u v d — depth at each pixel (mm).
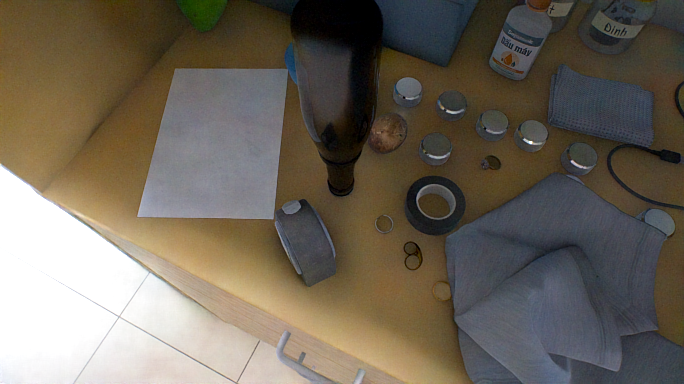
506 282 365
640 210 459
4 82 388
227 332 1205
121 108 527
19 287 1266
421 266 433
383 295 420
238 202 467
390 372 389
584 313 373
